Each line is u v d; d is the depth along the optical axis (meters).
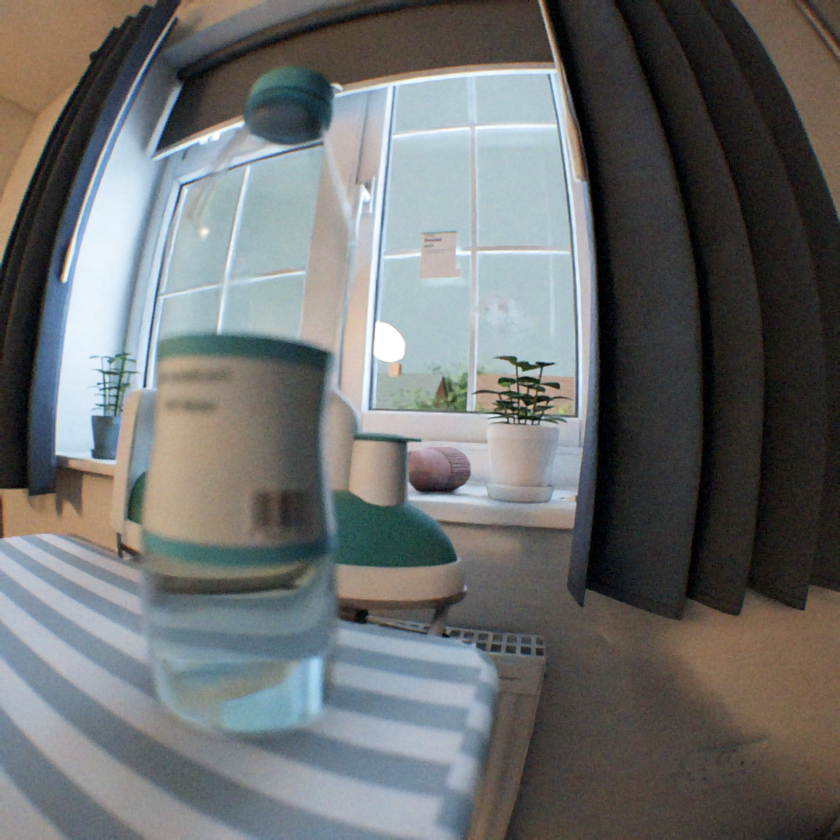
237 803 0.069
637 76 0.308
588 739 0.457
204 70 0.897
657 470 0.333
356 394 0.793
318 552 0.112
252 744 0.093
